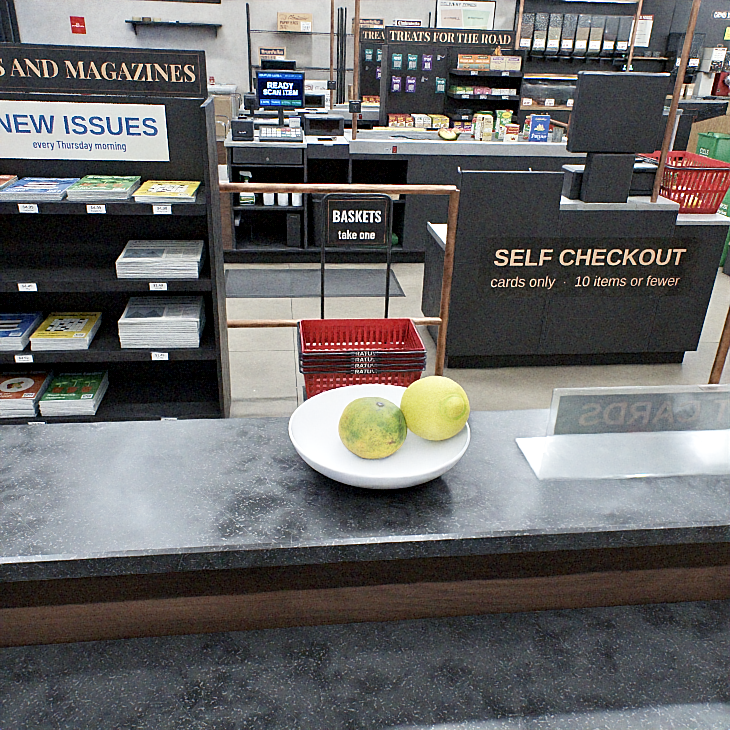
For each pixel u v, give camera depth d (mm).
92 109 2554
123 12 9090
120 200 2419
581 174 3261
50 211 2383
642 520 741
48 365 2965
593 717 718
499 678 757
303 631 807
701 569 857
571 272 3372
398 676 754
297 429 815
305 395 2997
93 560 667
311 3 9300
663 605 864
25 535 686
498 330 3461
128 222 2747
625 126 3129
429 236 3797
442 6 9493
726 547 845
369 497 761
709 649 804
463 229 3214
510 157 4925
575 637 813
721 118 8189
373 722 703
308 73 9664
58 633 779
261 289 4546
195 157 2672
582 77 3020
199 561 683
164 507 733
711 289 3505
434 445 831
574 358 3641
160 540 686
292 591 794
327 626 815
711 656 795
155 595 773
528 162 4956
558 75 9844
